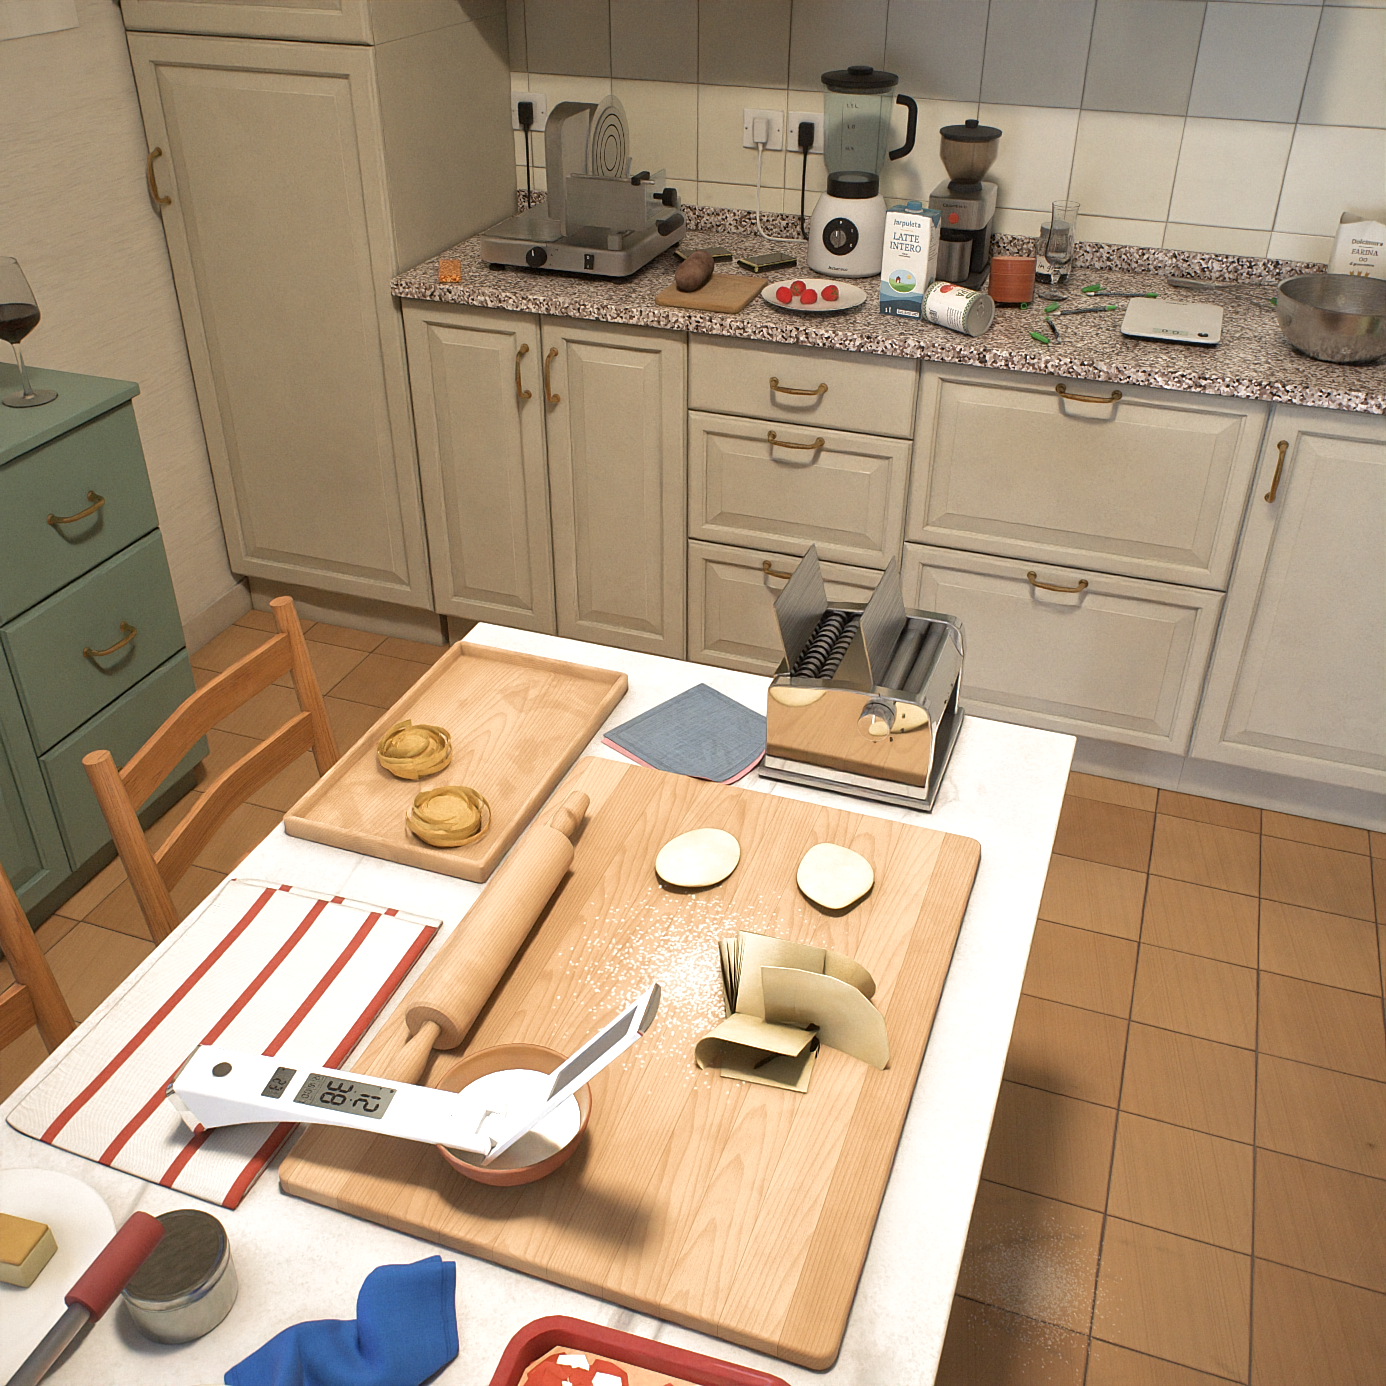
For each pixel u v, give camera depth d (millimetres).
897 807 1535
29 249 2599
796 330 2516
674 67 2945
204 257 2914
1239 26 2560
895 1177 1120
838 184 2707
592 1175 1098
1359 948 2446
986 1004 1282
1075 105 2720
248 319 2956
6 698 2234
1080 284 2752
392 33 2612
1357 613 2458
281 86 2658
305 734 1739
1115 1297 1869
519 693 1717
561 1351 943
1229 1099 2158
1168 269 2798
